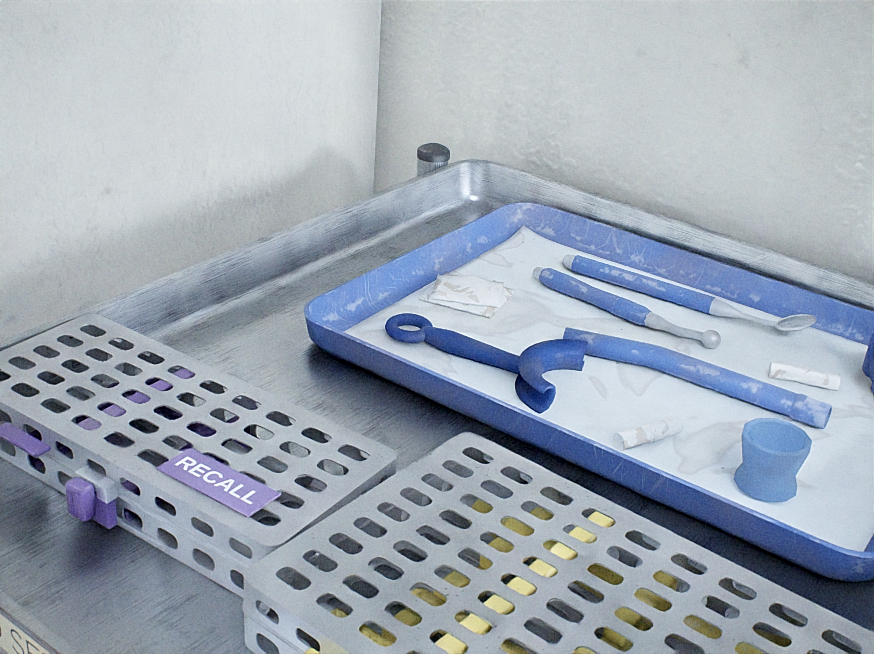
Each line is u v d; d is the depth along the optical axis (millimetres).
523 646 448
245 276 690
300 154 892
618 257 776
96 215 749
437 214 832
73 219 735
